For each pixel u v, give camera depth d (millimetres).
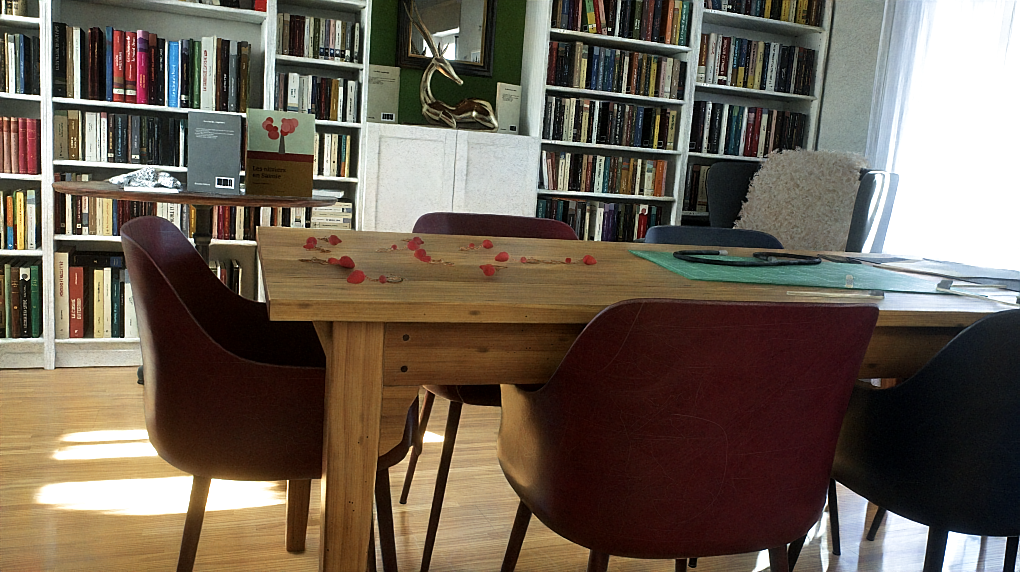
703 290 1418
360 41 3610
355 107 3553
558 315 1175
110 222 3294
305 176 2990
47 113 3123
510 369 1220
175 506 2164
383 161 3603
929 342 1459
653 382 1090
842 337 1145
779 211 3927
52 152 3156
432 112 3739
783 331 1102
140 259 1260
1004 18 3767
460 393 1834
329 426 1141
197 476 1376
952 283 1715
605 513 1147
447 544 2069
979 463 1303
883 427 1402
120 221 3307
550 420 1188
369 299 1099
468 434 2891
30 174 3159
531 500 1248
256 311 1757
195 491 1375
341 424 1144
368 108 3738
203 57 3313
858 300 1441
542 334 1227
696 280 1541
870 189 3434
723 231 2466
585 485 1154
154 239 1585
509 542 1530
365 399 1148
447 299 1143
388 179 3624
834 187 3733
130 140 3277
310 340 1791
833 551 2181
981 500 1312
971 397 1285
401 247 1704
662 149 4122
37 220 3250
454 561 1986
